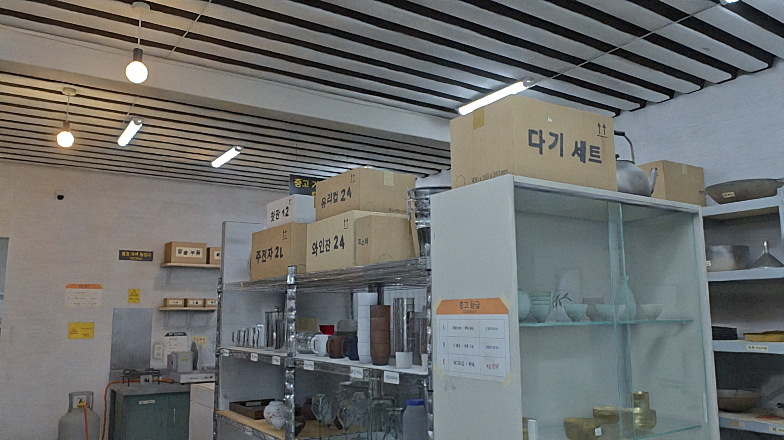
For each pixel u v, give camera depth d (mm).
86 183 5487
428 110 3961
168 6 2674
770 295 3202
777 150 3229
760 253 3262
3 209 5104
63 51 2855
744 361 3286
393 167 5494
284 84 3475
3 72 3316
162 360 5645
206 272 5978
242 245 3648
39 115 3989
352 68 3275
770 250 3220
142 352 5555
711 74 3381
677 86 3561
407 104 3851
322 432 2750
